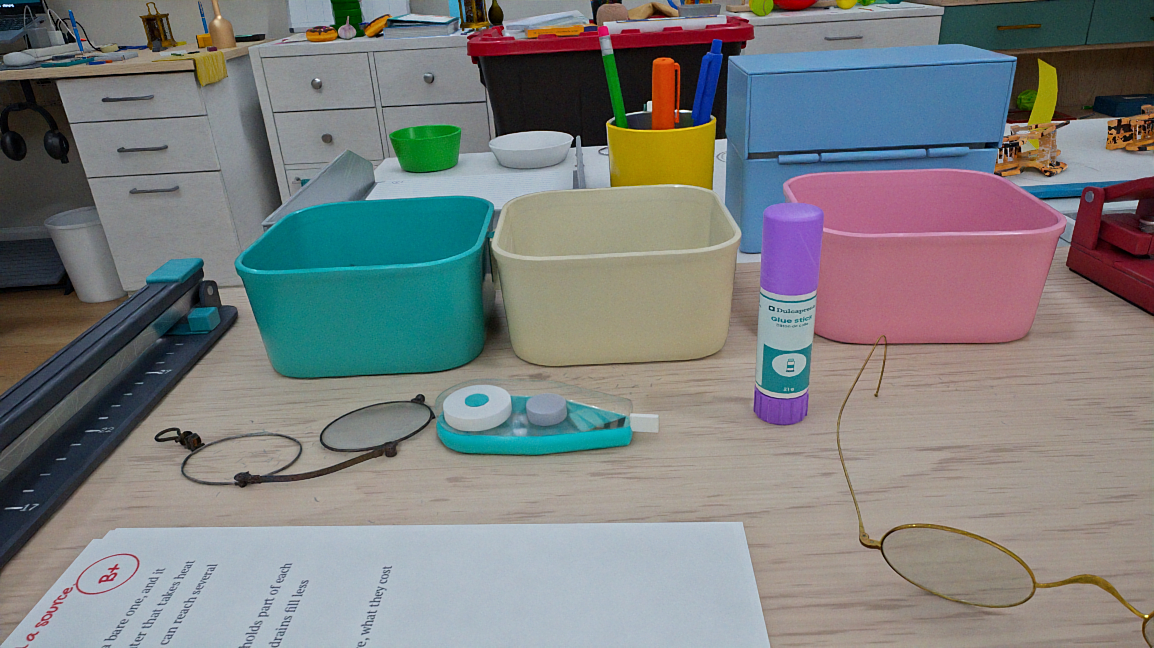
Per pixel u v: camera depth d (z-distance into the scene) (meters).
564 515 0.265
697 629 0.215
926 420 0.305
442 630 0.220
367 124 2.461
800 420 0.307
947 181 0.427
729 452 0.293
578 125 1.995
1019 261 0.337
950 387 0.326
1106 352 0.345
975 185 0.420
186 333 0.403
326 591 0.236
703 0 2.396
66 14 2.730
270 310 0.347
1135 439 0.286
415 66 2.380
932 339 0.359
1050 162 0.680
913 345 0.361
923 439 0.293
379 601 0.231
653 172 0.491
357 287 0.340
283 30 2.750
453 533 0.257
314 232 0.431
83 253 2.470
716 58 0.488
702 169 0.499
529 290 0.343
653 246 0.440
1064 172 0.676
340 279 0.337
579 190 0.429
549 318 0.348
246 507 0.279
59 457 0.304
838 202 0.437
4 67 2.223
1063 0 2.392
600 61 1.903
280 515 0.273
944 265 0.340
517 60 1.901
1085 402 0.310
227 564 0.250
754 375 0.344
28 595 0.244
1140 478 0.265
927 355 0.352
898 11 2.347
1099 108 2.688
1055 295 0.402
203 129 2.242
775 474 0.279
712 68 0.491
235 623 0.226
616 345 0.354
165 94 2.201
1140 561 0.231
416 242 0.440
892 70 0.481
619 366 0.359
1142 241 0.388
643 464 0.289
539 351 0.357
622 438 0.296
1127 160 0.699
